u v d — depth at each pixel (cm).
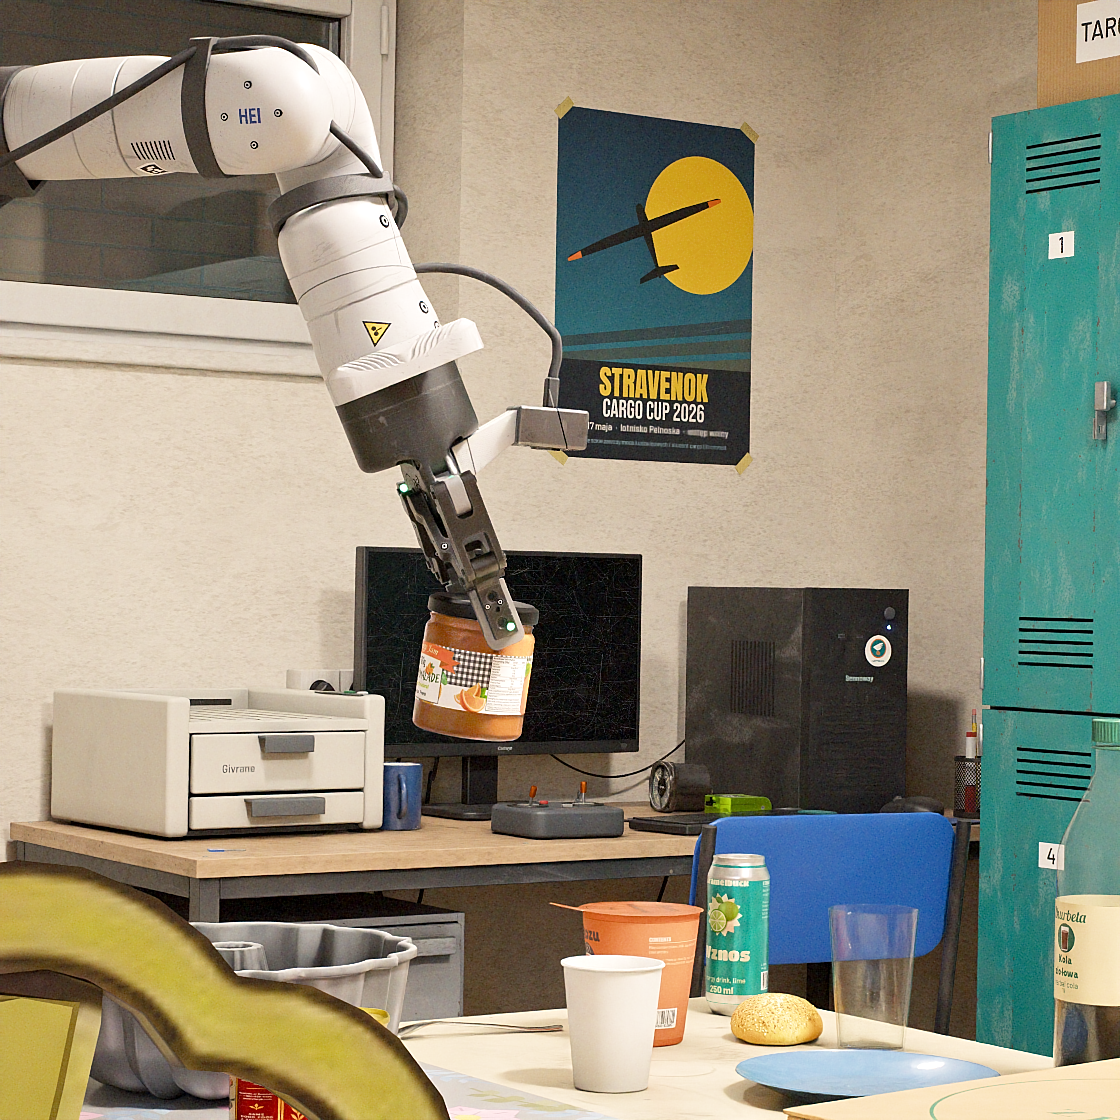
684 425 484.9
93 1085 196.6
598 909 221.1
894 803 441.4
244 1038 70.4
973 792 453.9
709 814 426.7
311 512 443.6
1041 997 392.8
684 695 485.2
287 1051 70.7
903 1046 221.7
